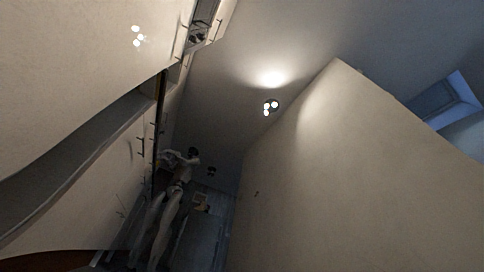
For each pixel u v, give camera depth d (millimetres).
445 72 1348
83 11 209
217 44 1584
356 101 999
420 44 1231
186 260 1976
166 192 1352
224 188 4109
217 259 3103
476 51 1191
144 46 431
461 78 1377
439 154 484
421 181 504
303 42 1452
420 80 1461
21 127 200
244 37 1501
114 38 305
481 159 2631
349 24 1261
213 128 2517
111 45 307
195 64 1777
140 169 986
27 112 199
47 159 364
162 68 629
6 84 167
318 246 783
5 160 199
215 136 2651
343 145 953
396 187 579
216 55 1672
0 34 150
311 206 967
